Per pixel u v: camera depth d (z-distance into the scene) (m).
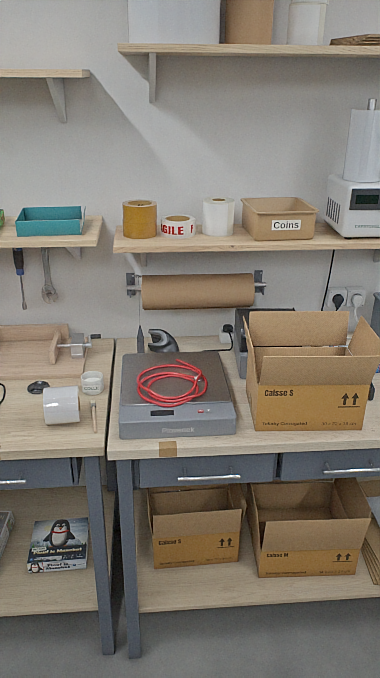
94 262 1.916
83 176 1.786
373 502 2.188
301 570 1.891
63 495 2.259
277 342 1.652
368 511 1.807
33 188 1.790
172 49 1.377
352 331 2.120
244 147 1.788
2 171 1.759
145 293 1.823
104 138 1.741
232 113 1.739
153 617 2.004
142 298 1.827
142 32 1.408
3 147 1.728
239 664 1.847
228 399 1.550
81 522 2.055
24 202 1.807
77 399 1.497
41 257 1.893
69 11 1.583
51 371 1.777
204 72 1.681
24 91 1.664
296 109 1.750
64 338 1.982
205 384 1.610
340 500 2.059
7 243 1.557
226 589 1.855
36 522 2.053
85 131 1.727
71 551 1.931
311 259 1.977
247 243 1.659
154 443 1.467
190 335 2.071
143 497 2.252
